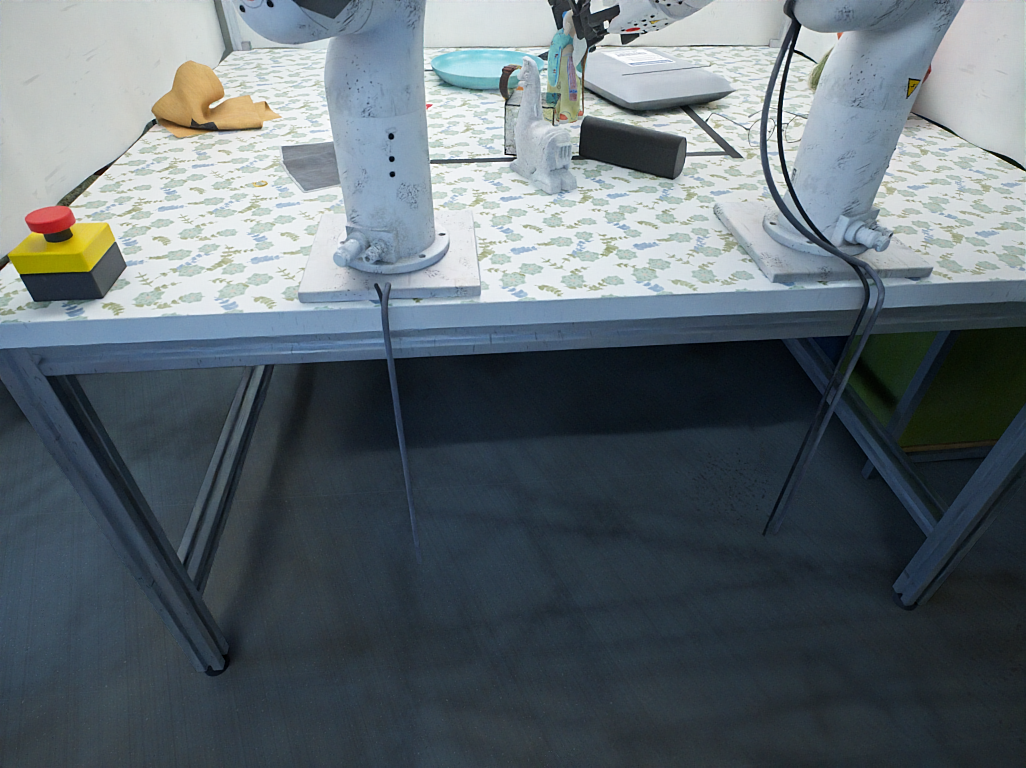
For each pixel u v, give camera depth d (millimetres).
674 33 1580
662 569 1275
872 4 537
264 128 1052
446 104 1174
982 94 1028
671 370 1783
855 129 634
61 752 996
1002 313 753
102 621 1168
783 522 1372
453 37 1534
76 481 759
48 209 616
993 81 1005
